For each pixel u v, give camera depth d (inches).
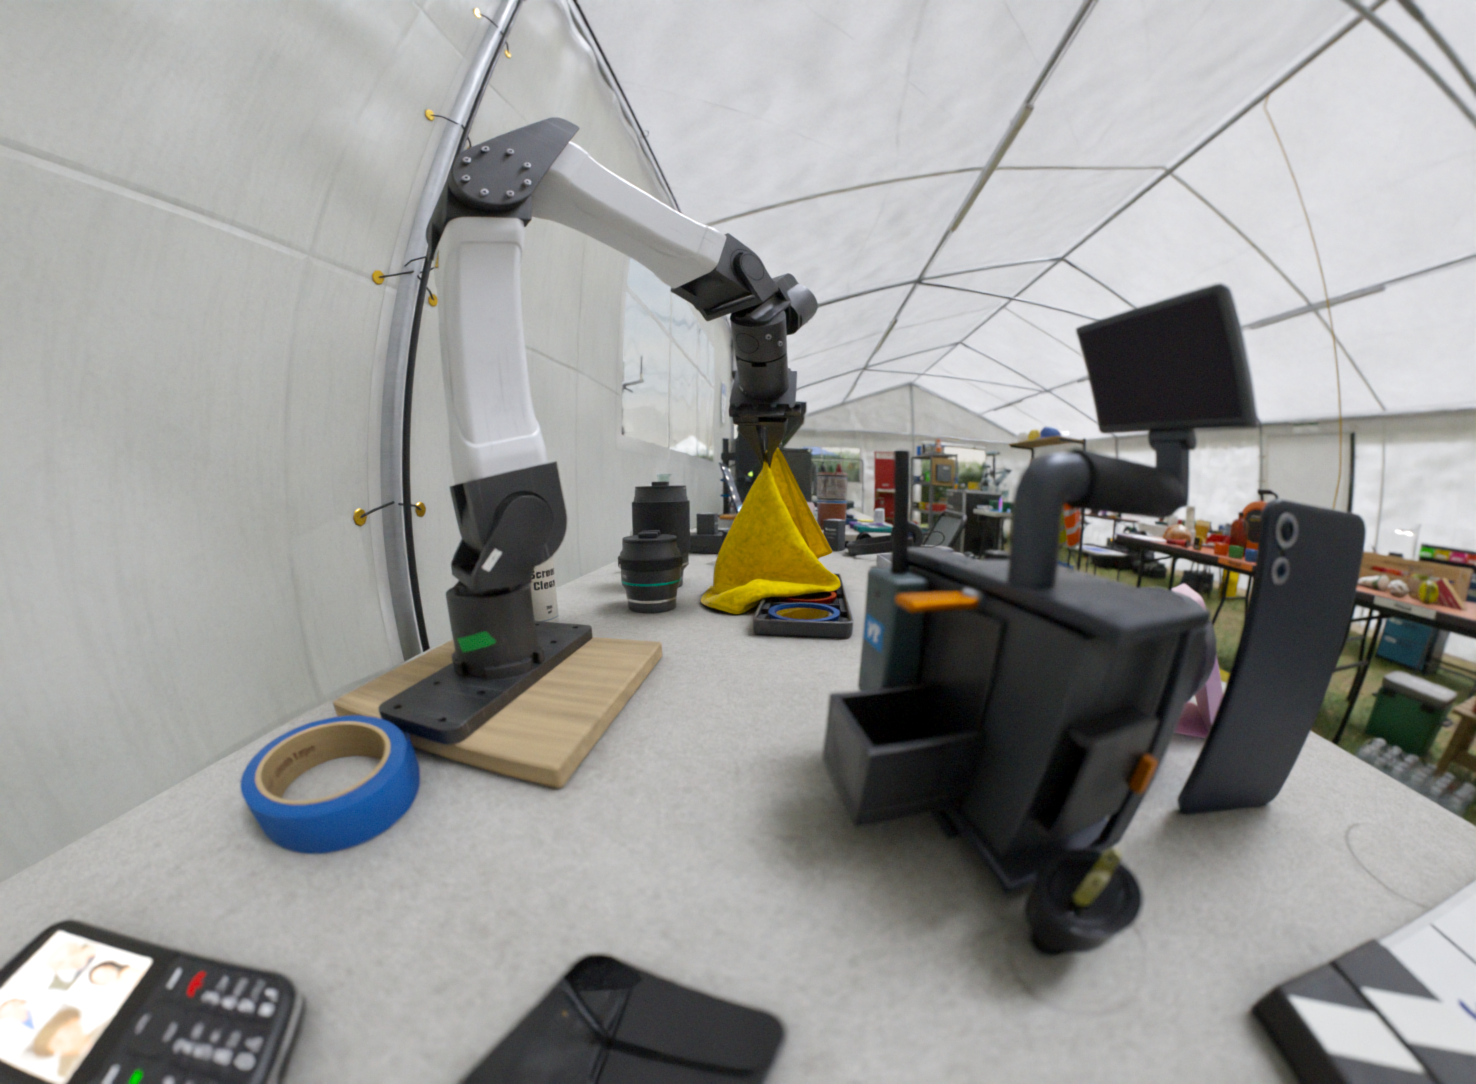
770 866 5.80
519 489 10.13
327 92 4.71
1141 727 3.62
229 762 5.31
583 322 32.36
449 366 8.83
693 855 6.06
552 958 3.72
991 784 5.19
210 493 7.10
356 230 9.66
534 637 11.49
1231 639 71.91
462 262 7.70
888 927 4.31
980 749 5.51
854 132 40.50
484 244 7.83
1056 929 2.82
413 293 13.96
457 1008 2.57
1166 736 3.74
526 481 10.23
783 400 18.82
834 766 6.73
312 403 10.69
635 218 10.77
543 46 13.13
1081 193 56.21
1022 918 3.86
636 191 10.45
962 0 13.87
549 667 11.92
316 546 11.89
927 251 91.78
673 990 3.28
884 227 74.78
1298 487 76.37
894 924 4.35
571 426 33.13
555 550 11.10
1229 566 41.25
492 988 3.01
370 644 14.75
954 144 43.53
